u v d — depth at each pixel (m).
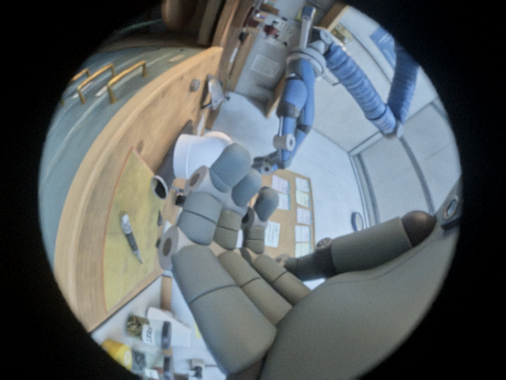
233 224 0.101
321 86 0.809
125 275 0.122
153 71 0.160
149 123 0.139
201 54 0.204
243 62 0.706
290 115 0.186
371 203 1.163
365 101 0.225
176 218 0.510
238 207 0.110
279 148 0.212
